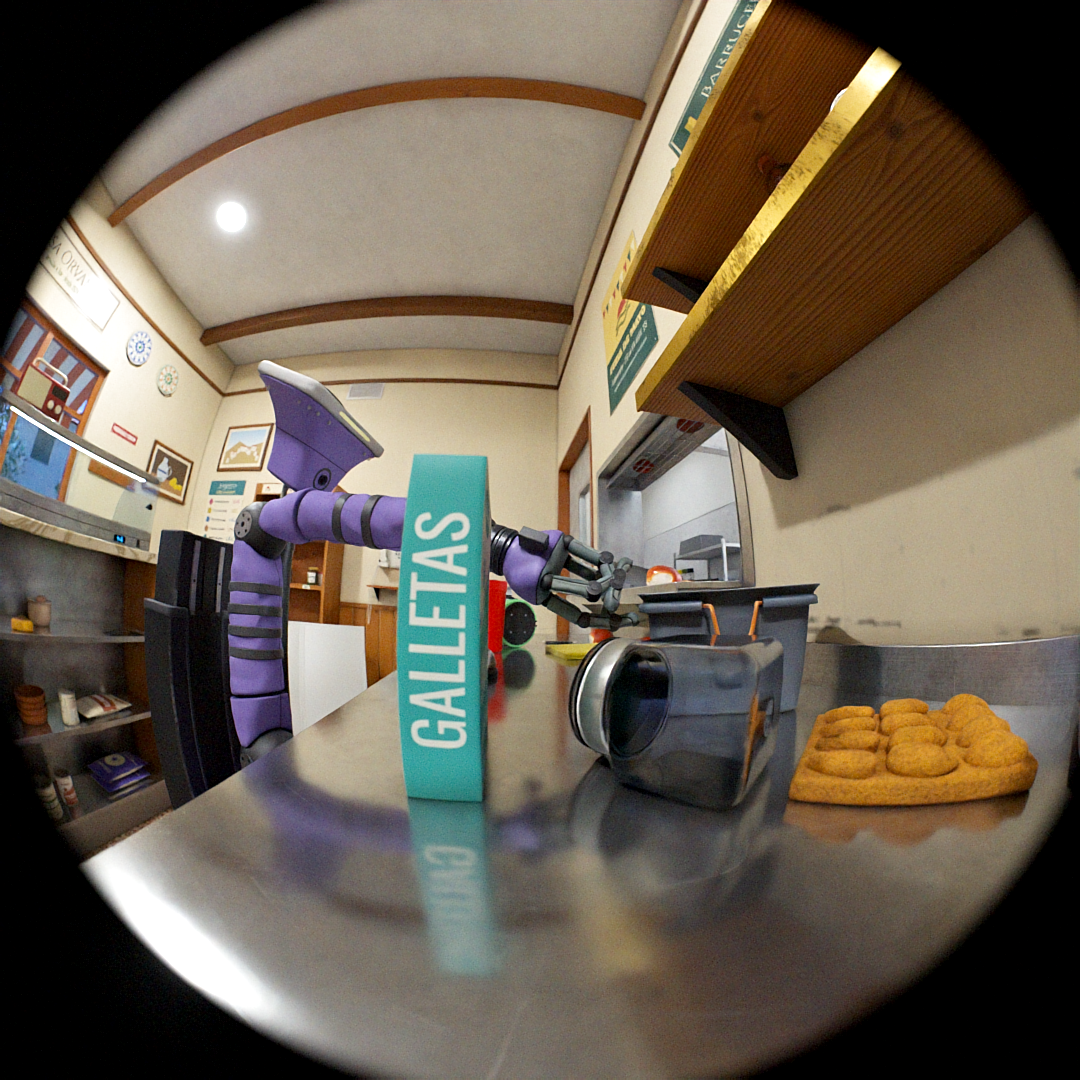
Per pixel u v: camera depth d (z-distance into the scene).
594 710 0.216
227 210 0.835
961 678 0.154
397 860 0.101
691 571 4.039
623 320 1.230
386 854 0.103
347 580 2.261
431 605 0.189
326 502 0.412
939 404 0.201
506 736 0.288
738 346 0.355
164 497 1.686
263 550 0.410
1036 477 0.092
